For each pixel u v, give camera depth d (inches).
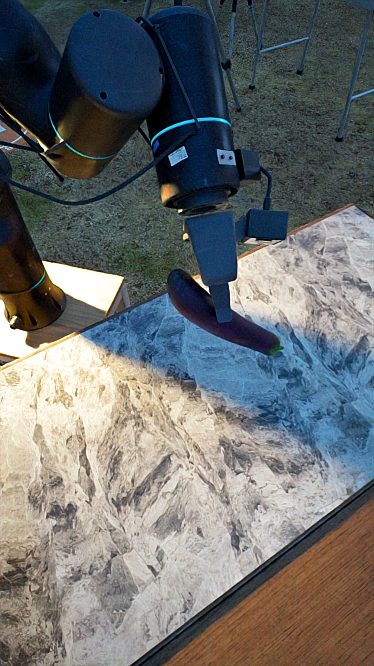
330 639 18.19
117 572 19.75
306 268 31.76
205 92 16.11
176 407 24.89
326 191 86.91
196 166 16.34
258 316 29.00
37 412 24.83
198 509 21.39
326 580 19.52
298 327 28.36
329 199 85.25
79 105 15.02
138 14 154.39
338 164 92.87
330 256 32.51
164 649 18.08
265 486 22.03
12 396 25.51
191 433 23.88
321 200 85.09
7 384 26.02
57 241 78.74
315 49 132.08
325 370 26.28
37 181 90.71
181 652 18.00
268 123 104.36
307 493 21.79
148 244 77.84
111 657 17.84
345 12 152.15
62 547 20.43
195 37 15.82
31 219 82.83
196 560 20.00
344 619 18.61
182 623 18.52
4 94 17.37
